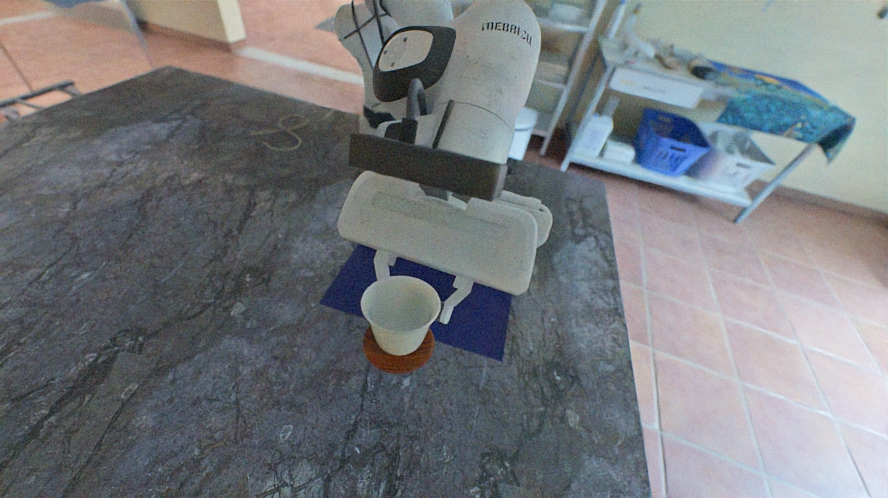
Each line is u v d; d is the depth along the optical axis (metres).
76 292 0.634
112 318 0.611
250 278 0.712
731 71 2.340
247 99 1.238
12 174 0.815
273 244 0.784
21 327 0.577
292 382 0.580
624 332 0.758
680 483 1.303
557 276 0.848
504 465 0.541
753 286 2.168
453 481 0.515
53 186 0.808
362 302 0.294
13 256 0.666
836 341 1.942
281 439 0.520
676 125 2.818
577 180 1.186
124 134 0.987
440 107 0.319
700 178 2.584
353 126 1.216
